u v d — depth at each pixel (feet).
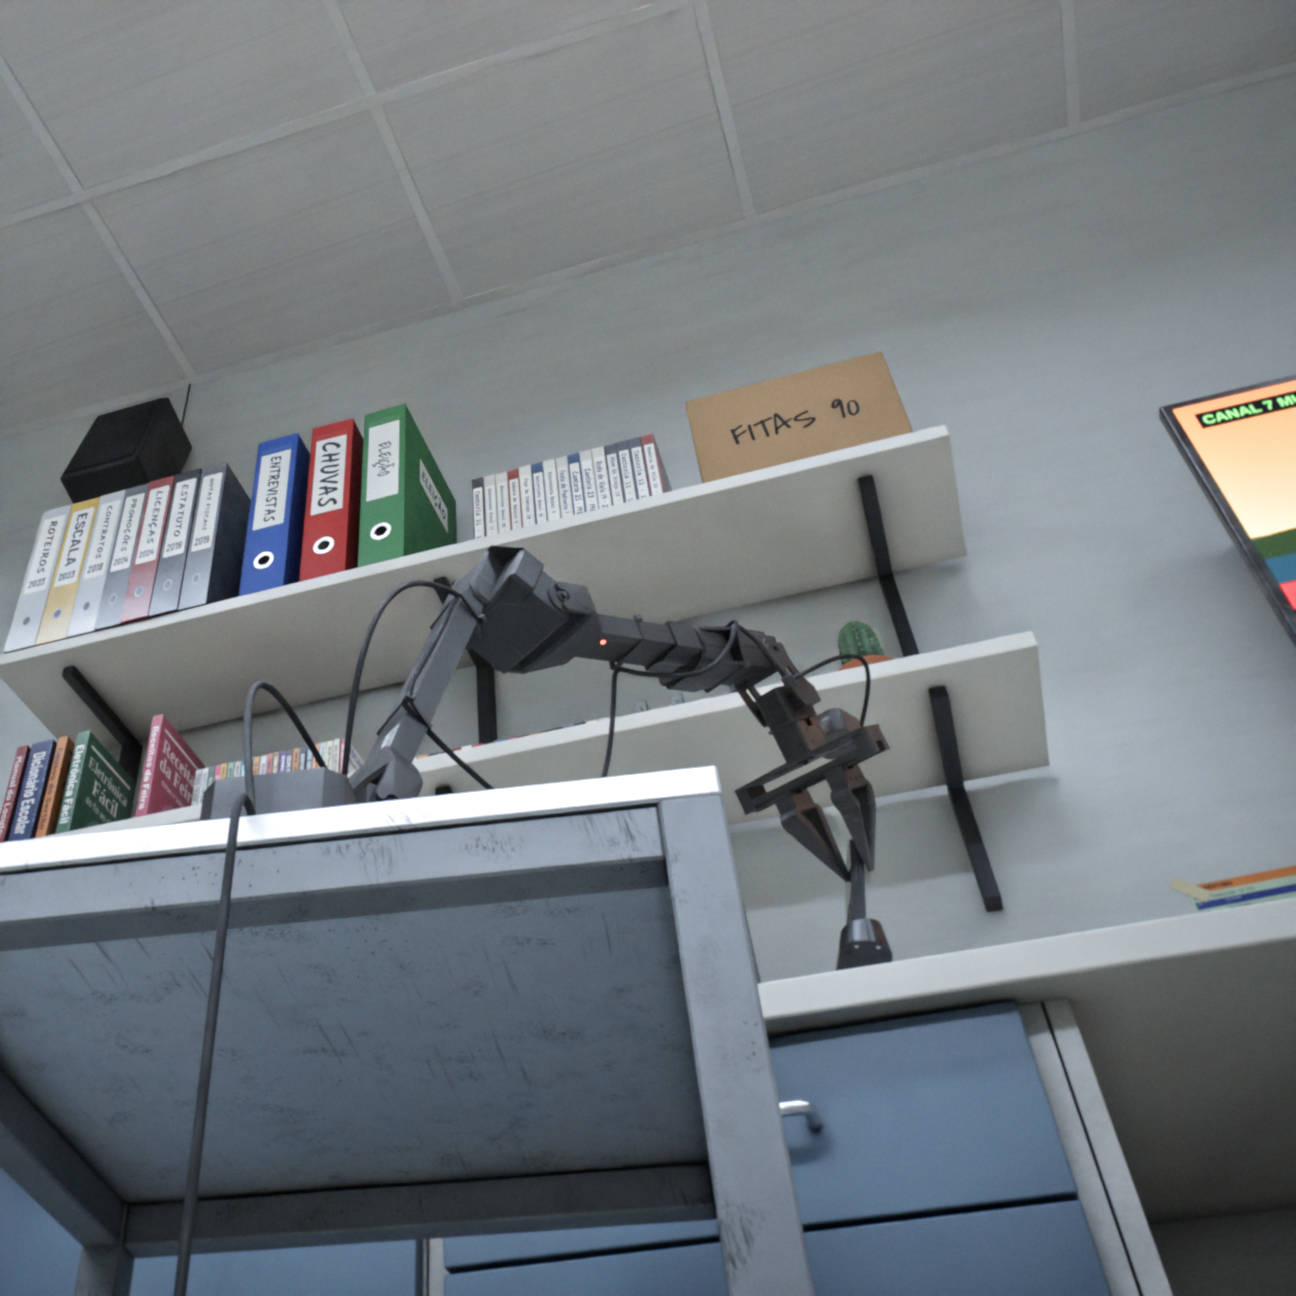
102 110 8.626
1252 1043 3.622
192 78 8.478
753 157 8.851
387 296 9.588
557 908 2.320
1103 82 8.495
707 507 6.452
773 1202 1.673
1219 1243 4.413
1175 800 5.582
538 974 2.476
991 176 8.715
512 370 8.976
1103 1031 3.575
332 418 9.267
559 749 5.715
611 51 8.359
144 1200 3.213
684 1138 2.970
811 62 8.406
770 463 6.477
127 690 7.382
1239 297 7.327
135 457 8.574
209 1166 3.075
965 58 8.388
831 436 6.466
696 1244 3.325
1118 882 5.433
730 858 2.012
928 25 8.245
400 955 2.429
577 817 2.114
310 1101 2.842
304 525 7.212
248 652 7.168
